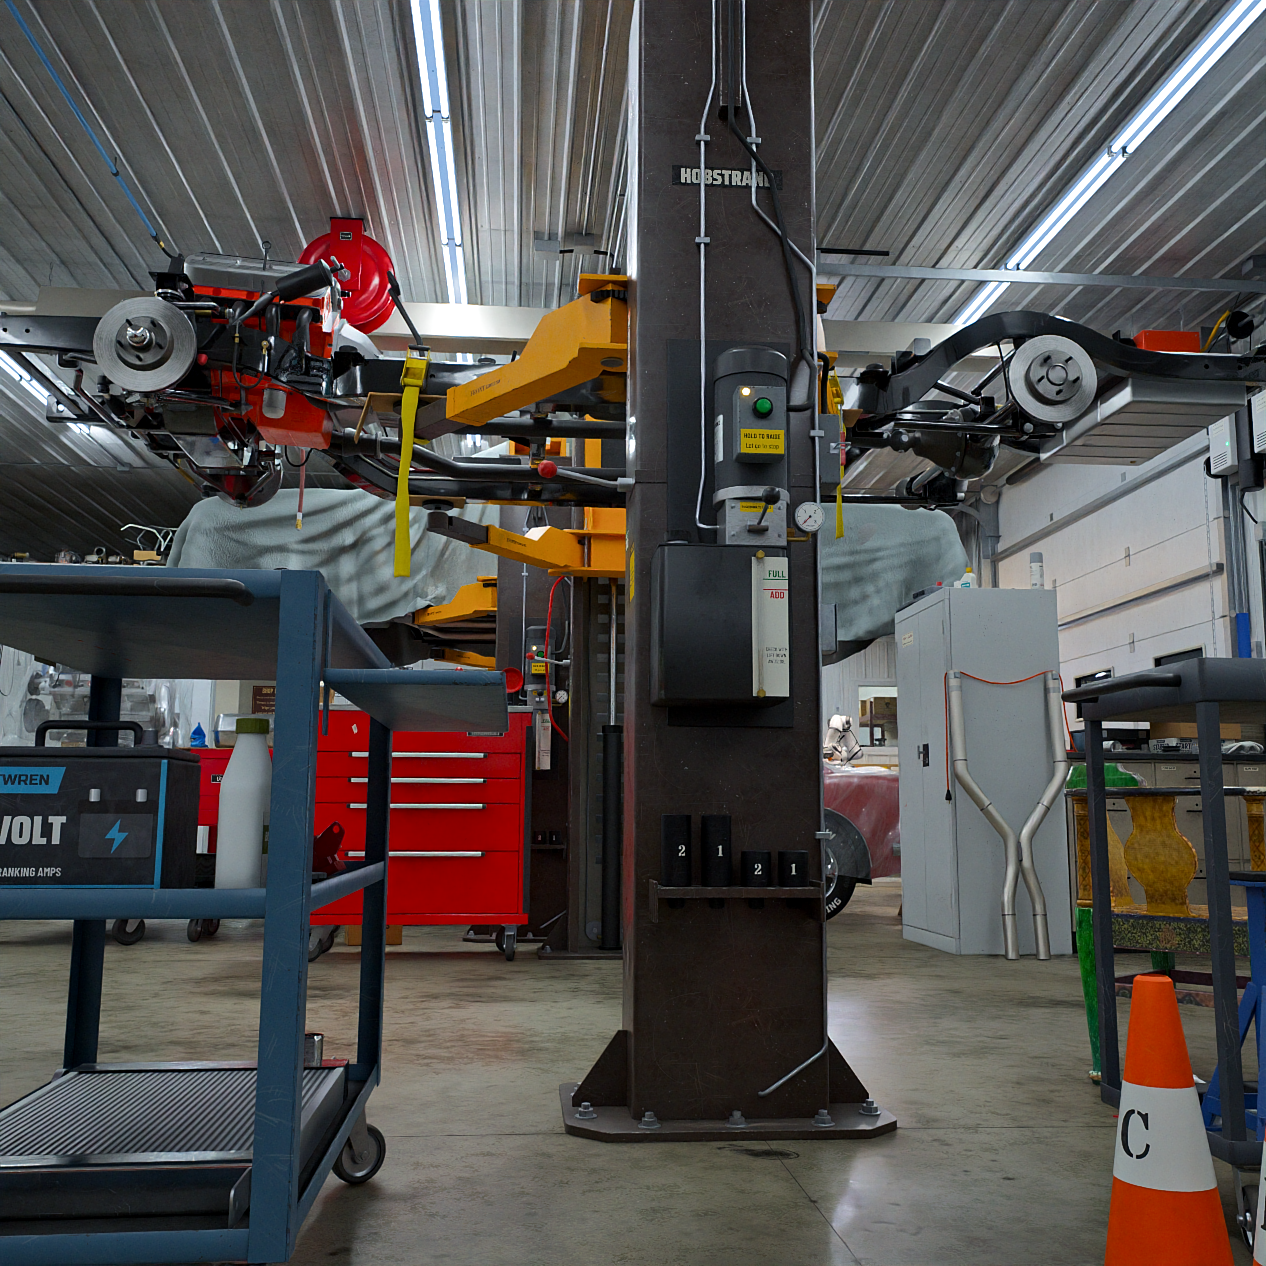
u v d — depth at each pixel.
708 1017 2.724
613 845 6.186
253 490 5.193
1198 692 2.044
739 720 2.807
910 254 6.944
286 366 4.203
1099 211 6.450
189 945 6.468
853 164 5.999
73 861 1.501
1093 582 9.421
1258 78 5.312
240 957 5.924
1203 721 2.036
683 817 2.694
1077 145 5.807
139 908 1.454
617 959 5.891
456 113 5.586
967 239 6.767
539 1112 2.838
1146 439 4.989
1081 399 4.164
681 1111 2.692
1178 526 8.227
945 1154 2.509
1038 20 4.927
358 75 5.308
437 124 5.594
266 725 1.561
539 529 5.967
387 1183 2.288
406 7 4.865
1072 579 9.778
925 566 8.172
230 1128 1.749
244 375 4.344
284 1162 1.426
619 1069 2.823
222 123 5.681
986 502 11.442
